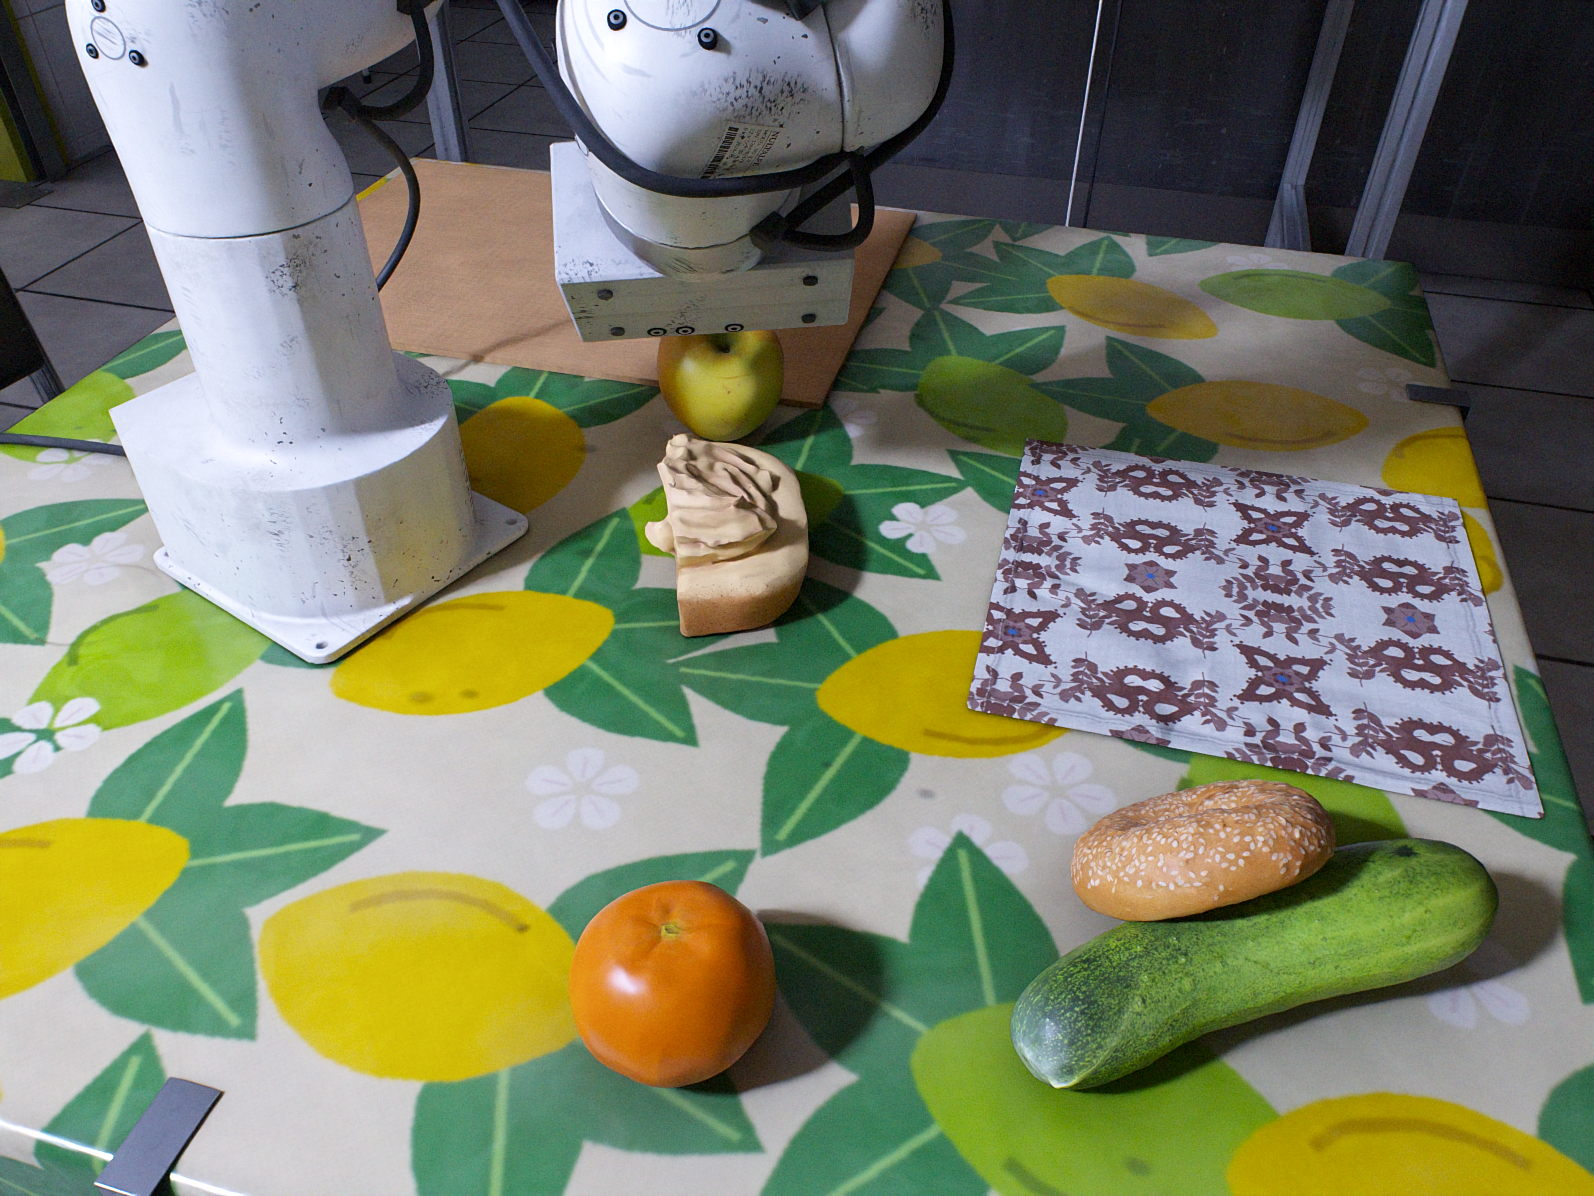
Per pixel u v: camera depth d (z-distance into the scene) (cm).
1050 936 41.8
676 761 48.1
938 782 47.3
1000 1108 37.0
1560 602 174.5
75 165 310.2
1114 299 80.9
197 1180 35.2
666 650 53.3
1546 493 196.2
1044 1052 35.6
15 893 43.0
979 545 59.4
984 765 48.0
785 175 38.4
